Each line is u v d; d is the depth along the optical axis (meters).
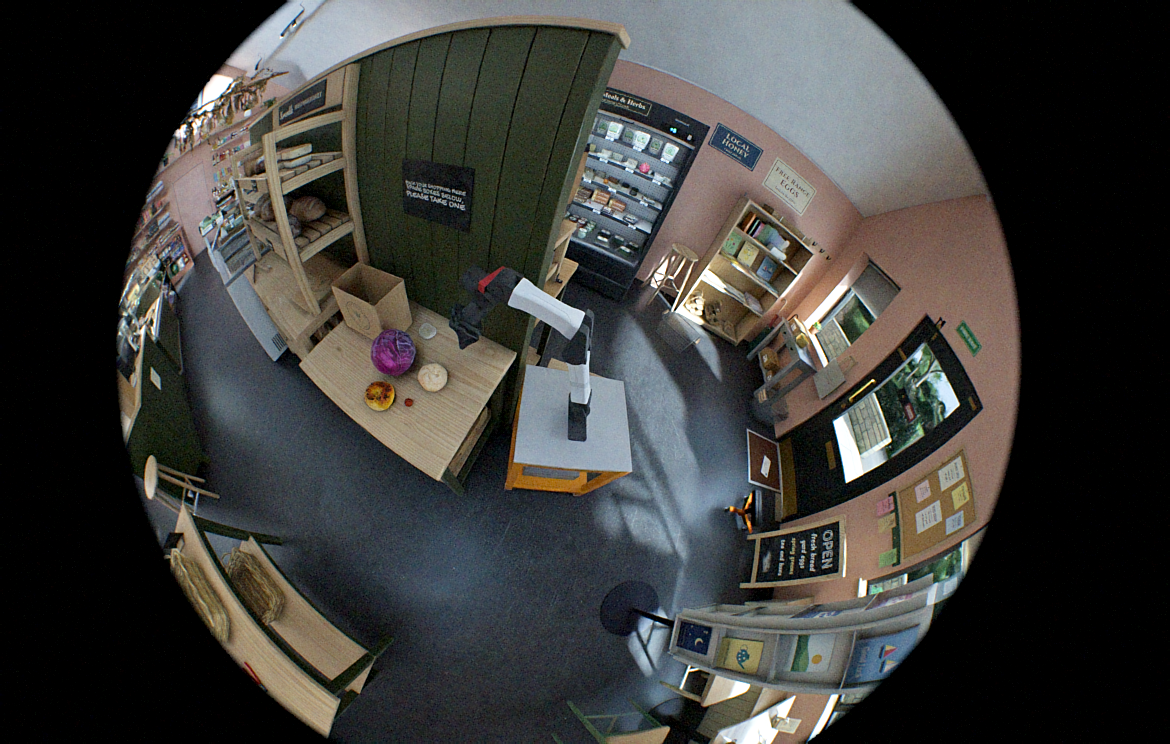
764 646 0.250
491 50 0.280
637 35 1.004
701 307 2.896
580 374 0.744
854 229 1.504
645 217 2.562
